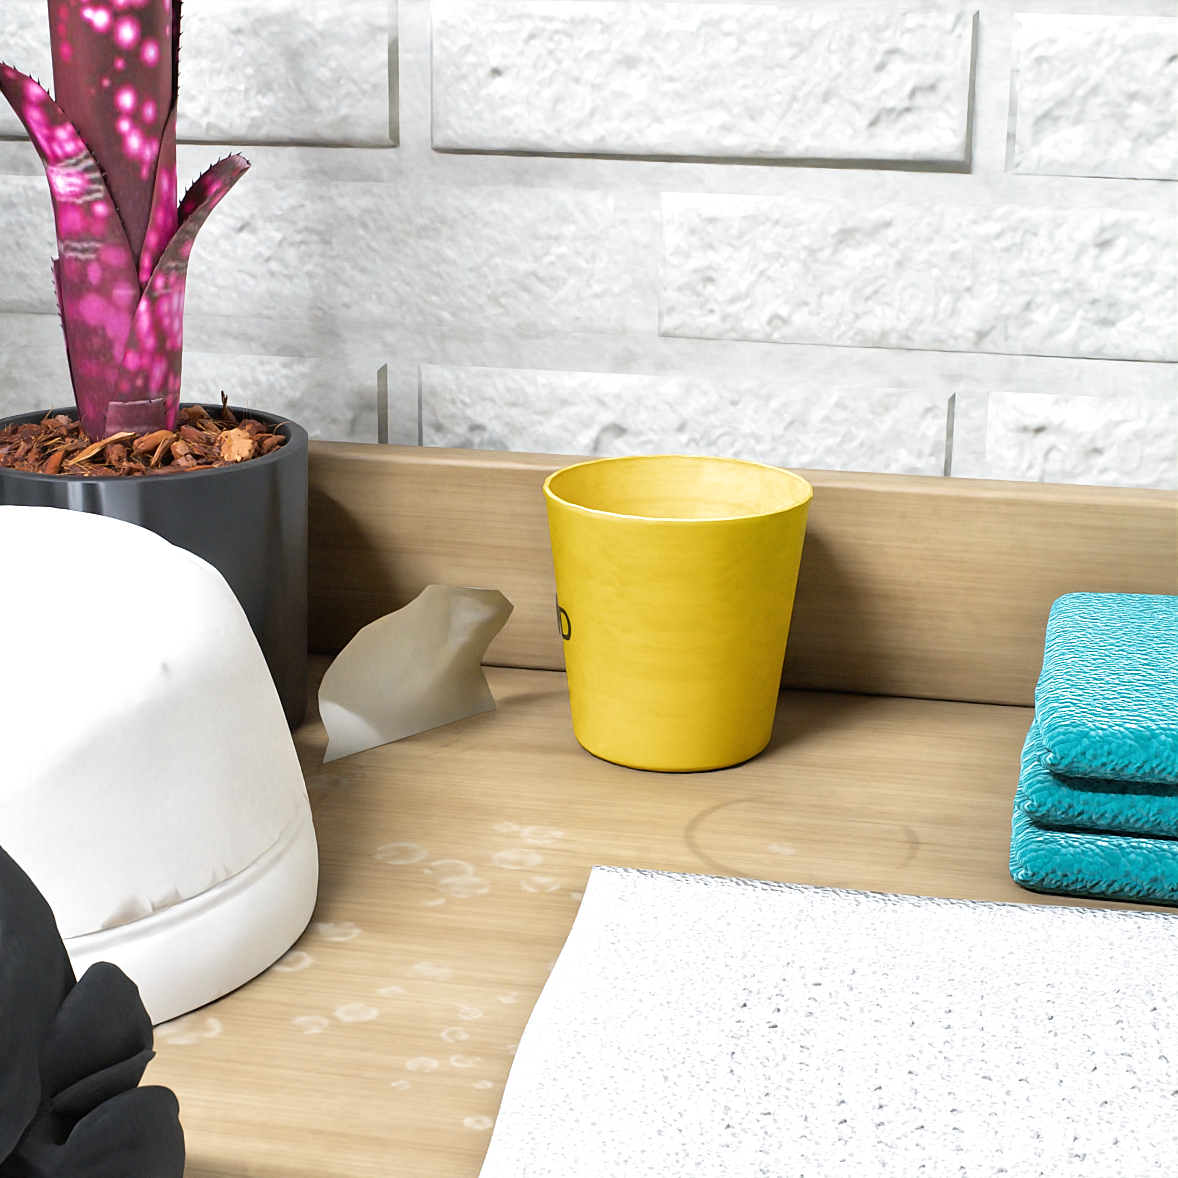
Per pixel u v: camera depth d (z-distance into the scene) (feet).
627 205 2.685
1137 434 2.620
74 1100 1.095
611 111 2.639
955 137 2.567
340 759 2.458
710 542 2.316
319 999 1.913
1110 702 2.146
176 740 1.900
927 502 2.592
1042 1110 1.721
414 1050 1.829
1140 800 2.099
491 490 2.695
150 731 1.875
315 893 2.082
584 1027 1.835
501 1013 1.893
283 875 2.001
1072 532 2.567
